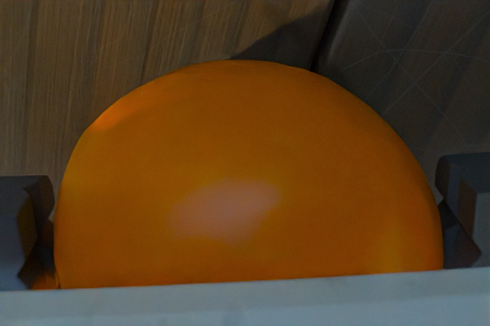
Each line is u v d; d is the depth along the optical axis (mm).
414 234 84
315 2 101
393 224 81
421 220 86
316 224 77
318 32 105
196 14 101
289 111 82
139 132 82
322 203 77
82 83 108
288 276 75
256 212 76
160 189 77
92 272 79
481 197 84
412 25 105
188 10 101
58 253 86
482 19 106
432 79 113
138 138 82
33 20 100
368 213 79
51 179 121
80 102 110
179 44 105
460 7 104
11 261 85
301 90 86
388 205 81
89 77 107
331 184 78
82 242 81
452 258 98
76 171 86
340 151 81
